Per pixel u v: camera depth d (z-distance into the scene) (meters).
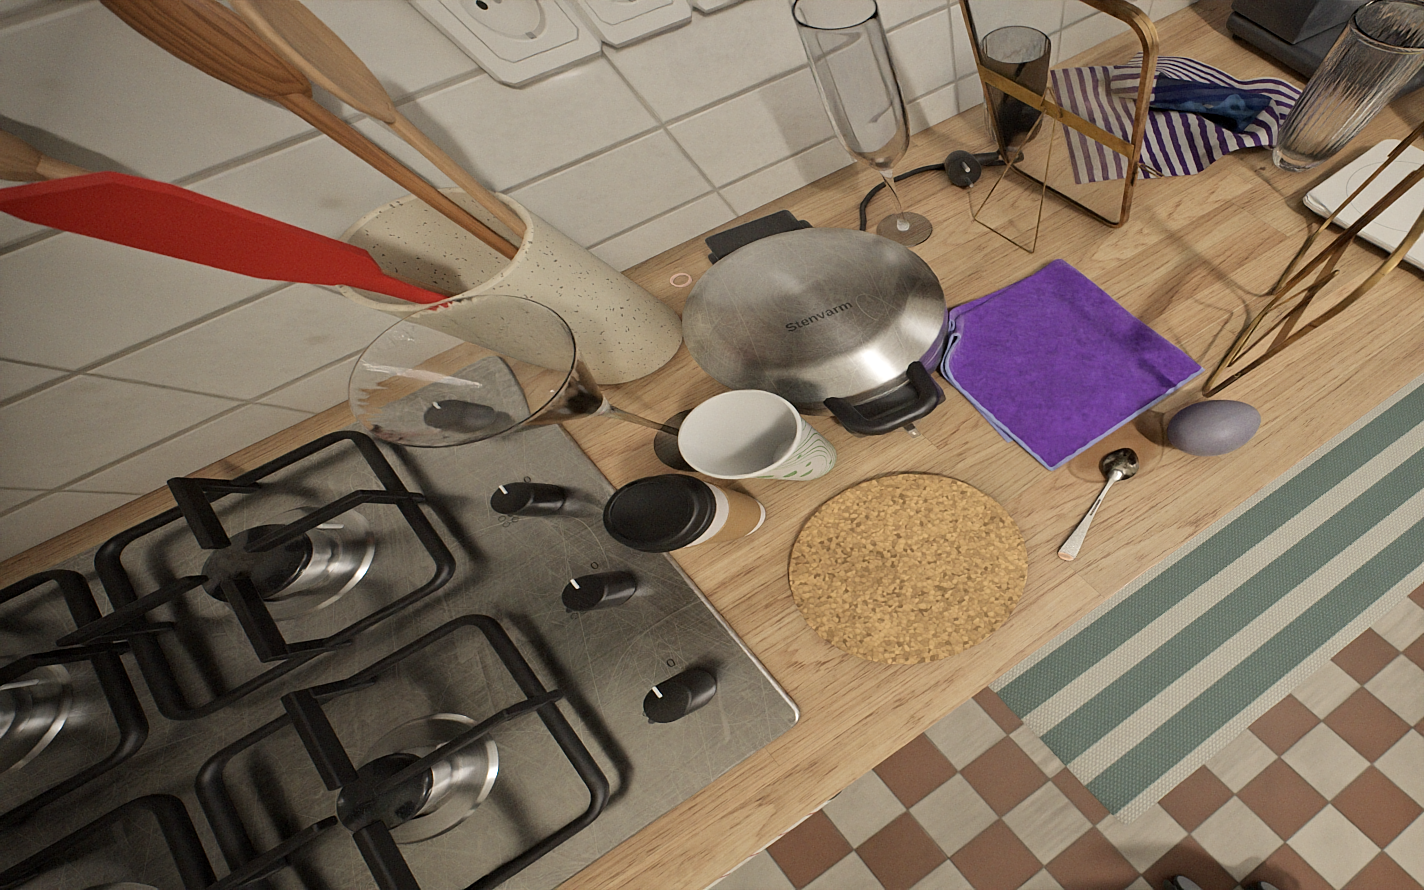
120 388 0.336
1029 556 0.384
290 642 0.361
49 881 0.315
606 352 0.384
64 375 0.314
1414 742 1.108
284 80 0.246
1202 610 1.199
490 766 0.332
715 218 0.484
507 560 0.380
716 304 0.355
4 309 0.277
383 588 0.374
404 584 0.375
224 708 0.347
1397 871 1.030
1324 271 0.339
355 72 0.212
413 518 0.375
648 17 0.318
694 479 0.310
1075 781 1.088
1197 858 1.040
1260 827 1.057
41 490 0.361
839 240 0.373
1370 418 1.363
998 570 0.371
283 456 0.392
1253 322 0.444
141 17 0.216
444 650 0.359
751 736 0.339
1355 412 0.422
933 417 0.424
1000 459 0.411
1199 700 1.134
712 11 0.341
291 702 0.311
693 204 0.458
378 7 0.260
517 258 0.296
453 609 0.368
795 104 0.431
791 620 0.370
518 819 0.324
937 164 0.512
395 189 0.328
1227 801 1.073
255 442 0.419
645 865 0.320
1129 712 1.127
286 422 0.420
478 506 0.394
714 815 0.329
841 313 0.350
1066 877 1.031
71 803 0.329
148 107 0.246
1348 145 0.525
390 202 0.311
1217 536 1.258
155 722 0.344
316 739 0.305
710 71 0.372
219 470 0.412
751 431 0.369
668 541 0.288
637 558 0.380
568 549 0.382
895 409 0.379
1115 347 0.436
